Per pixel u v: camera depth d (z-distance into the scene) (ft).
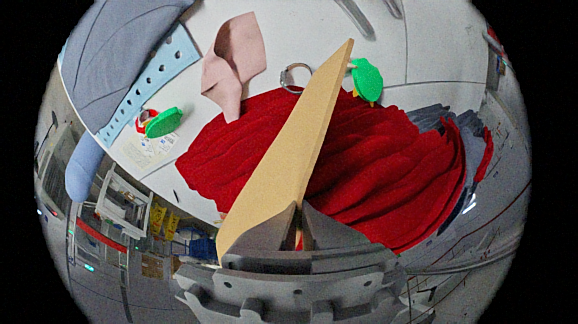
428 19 0.483
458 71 0.865
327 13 0.746
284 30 0.862
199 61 0.929
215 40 0.823
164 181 1.973
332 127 1.181
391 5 0.509
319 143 0.333
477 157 0.964
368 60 1.071
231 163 1.314
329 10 0.723
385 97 1.399
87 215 8.102
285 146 0.612
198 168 1.259
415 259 17.156
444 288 5.538
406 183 0.815
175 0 0.397
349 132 1.153
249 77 1.108
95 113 0.711
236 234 0.588
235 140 1.235
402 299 10.210
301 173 0.425
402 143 1.004
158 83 0.912
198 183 1.393
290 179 0.526
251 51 0.963
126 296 4.579
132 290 6.019
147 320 4.706
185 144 1.544
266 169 0.653
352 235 0.188
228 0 0.586
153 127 0.960
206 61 0.915
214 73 1.017
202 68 0.955
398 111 1.335
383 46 0.935
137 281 7.483
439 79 1.098
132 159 1.496
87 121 0.683
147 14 0.356
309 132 0.432
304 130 0.488
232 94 1.147
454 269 1.585
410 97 1.386
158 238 12.975
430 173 0.839
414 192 0.813
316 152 0.338
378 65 1.103
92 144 2.172
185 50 0.791
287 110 1.162
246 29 0.813
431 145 0.940
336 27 0.844
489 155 0.724
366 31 0.776
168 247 14.680
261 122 1.179
